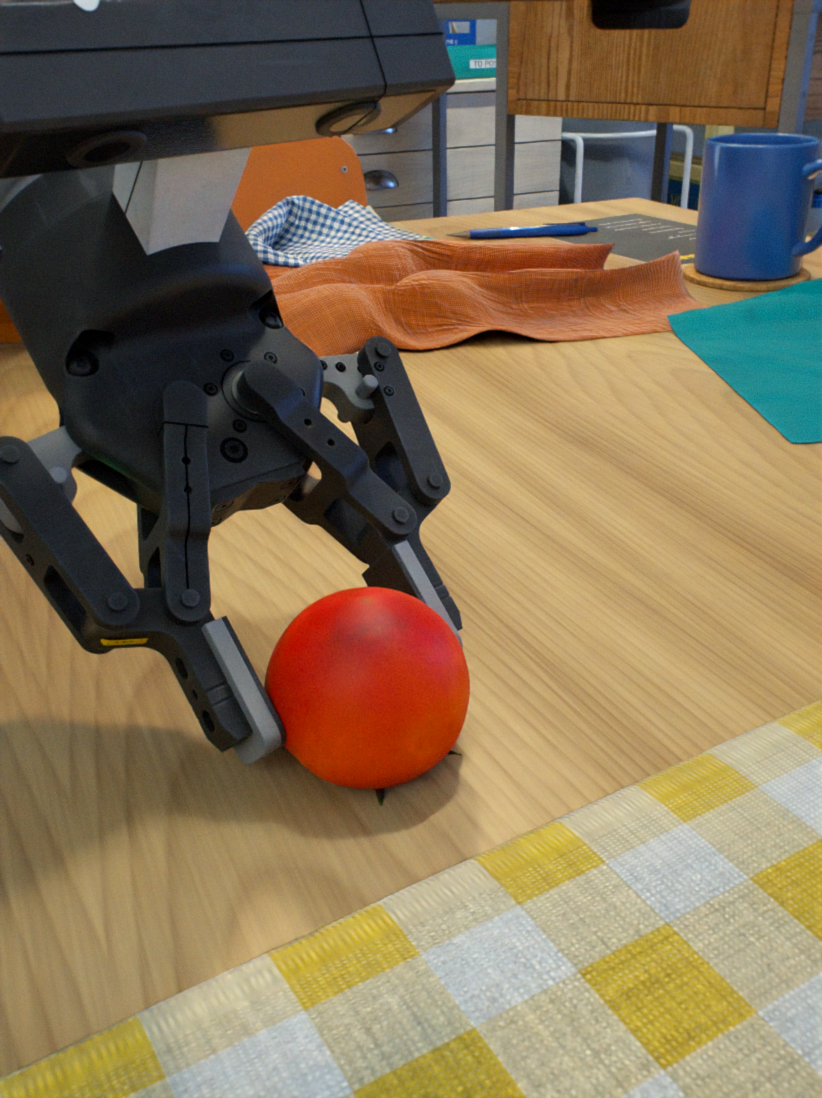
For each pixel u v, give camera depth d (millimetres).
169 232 289
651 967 220
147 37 232
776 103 1343
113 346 301
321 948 225
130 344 304
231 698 283
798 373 611
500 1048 203
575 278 722
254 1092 194
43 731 321
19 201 297
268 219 838
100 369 300
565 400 582
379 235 860
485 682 340
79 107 222
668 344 673
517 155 2461
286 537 437
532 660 350
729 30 1349
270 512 459
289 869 267
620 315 731
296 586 399
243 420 314
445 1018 209
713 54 1373
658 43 1417
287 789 295
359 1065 199
